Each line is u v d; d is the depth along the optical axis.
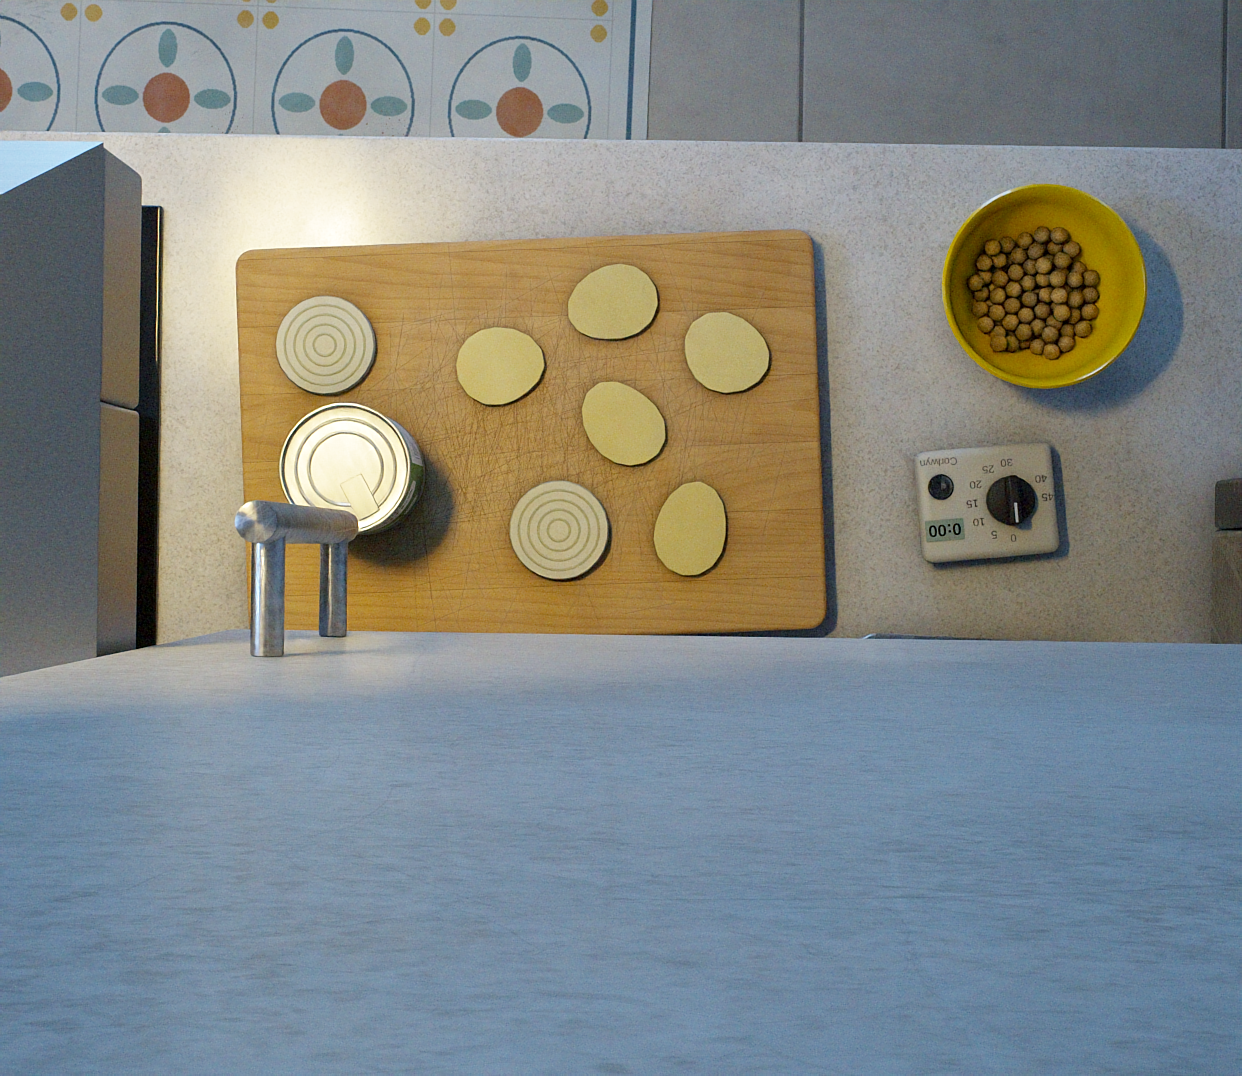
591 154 1.313
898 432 1.313
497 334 1.285
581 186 1.313
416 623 1.291
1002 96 2.213
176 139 1.313
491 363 1.285
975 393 1.313
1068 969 0.165
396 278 1.291
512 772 0.300
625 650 0.650
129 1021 0.142
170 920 0.180
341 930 0.177
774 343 1.291
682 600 1.291
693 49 2.213
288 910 0.186
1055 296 1.281
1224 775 0.310
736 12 2.213
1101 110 2.213
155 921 0.180
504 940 0.173
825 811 0.261
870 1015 0.148
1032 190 1.254
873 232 1.313
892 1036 0.141
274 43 2.210
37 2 2.210
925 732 0.375
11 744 0.330
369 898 0.193
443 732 0.361
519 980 0.158
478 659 0.588
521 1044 0.137
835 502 1.313
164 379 1.313
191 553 1.313
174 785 0.278
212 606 1.313
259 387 1.291
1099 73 2.213
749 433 1.291
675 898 0.195
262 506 0.569
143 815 0.248
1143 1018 0.148
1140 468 1.313
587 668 0.553
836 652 0.657
